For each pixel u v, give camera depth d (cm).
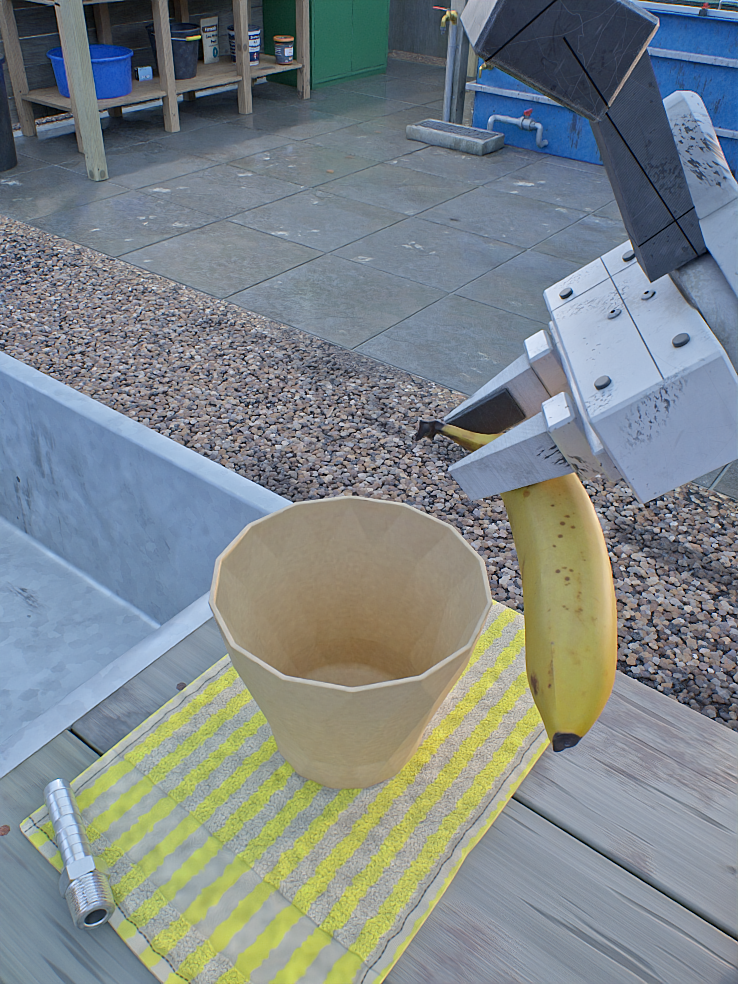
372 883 45.6
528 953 43.3
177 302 304.4
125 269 328.5
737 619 184.3
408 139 489.5
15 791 49.9
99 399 249.8
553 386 37.6
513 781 50.9
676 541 205.0
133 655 58.4
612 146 28.6
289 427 240.6
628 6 24.5
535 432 33.4
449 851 47.2
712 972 42.8
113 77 452.6
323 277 326.6
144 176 420.6
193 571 82.9
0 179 410.8
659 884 46.5
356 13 588.3
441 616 51.4
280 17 571.7
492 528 206.9
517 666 58.1
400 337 287.5
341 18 578.6
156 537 84.5
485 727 54.0
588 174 444.4
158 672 57.4
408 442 235.8
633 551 201.5
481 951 43.3
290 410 247.9
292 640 54.0
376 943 43.1
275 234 361.8
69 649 88.9
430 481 221.4
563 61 25.4
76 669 86.8
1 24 441.0
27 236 353.3
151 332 285.5
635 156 28.8
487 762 51.9
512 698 55.9
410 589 53.2
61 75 450.1
